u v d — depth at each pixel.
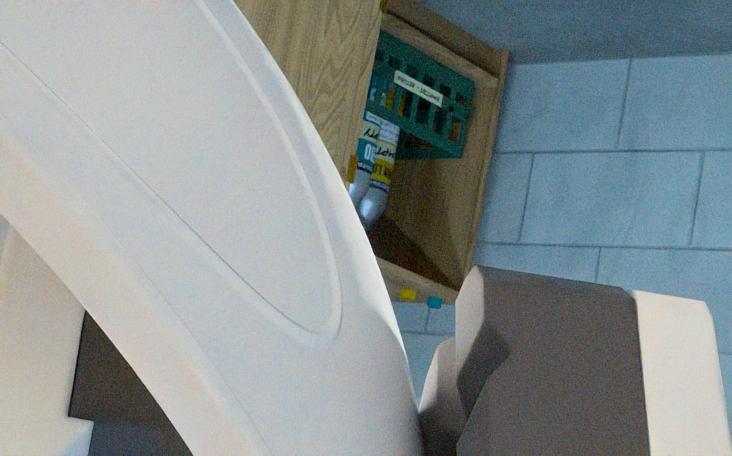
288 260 0.098
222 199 0.094
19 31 0.087
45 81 0.086
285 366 0.095
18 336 0.098
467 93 3.874
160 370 0.085
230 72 0.100
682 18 3.538
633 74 3.804
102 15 0.093
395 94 3.694
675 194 3.661
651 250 3.660
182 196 0.091
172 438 0.098
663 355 0.108
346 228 0.108
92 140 0.087
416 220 3.938
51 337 0.099
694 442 0.104
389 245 3.965
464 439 0.107
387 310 0.112
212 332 0.090
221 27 0.102
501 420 0.102
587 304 0.109
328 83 3.194
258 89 0.102
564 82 3.907
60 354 0.098
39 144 0.084
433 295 3.774
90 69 0.090
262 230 0.097
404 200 3.974
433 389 0.118
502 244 3.890
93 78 0.089
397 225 3.967
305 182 0.103
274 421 0.093
